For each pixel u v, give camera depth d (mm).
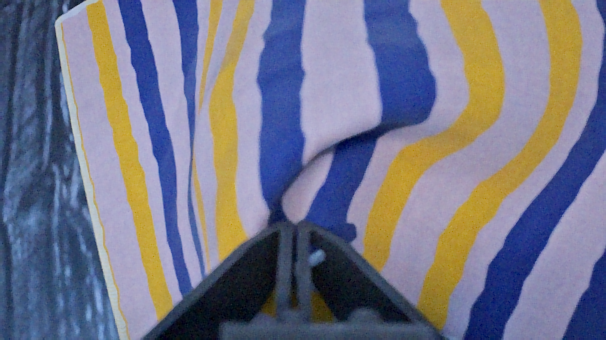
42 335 212
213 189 125
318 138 103
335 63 112
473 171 131
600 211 142
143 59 226
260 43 135
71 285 213
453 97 106
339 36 122
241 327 54
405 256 135
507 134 119
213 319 100
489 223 143
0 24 272
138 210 207
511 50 118
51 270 219
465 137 117
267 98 118
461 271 142
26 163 239
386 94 102
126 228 208
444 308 138
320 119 103
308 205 119
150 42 227
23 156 241
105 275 206
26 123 246
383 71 106
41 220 227
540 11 128
